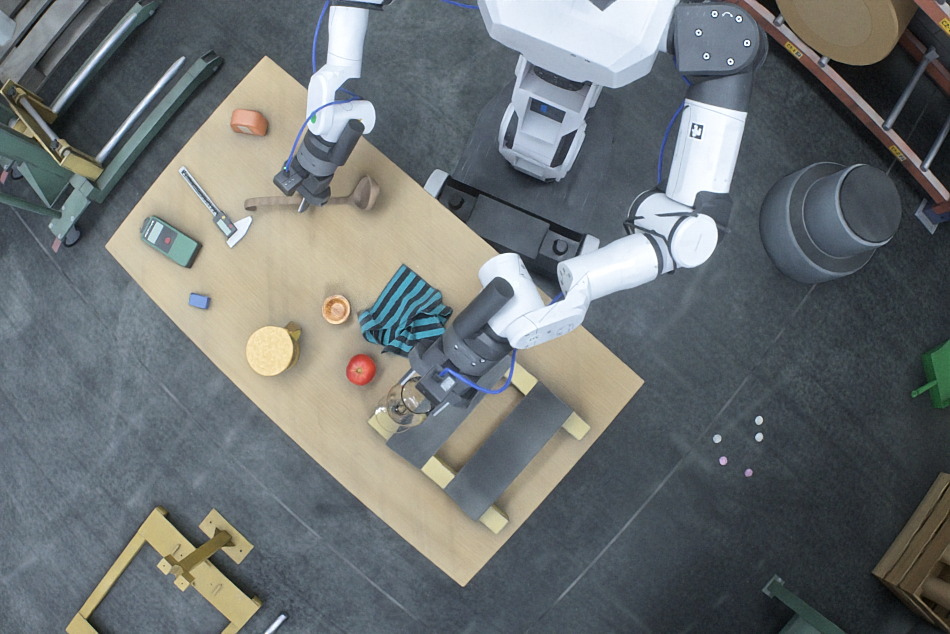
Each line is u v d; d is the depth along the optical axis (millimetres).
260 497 2064
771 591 1989
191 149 1354
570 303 816
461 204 1909
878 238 1698
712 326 2106
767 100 2165
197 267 1335
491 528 1252
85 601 2027
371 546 2053
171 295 1330
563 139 1442
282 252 1337
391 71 2169
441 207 1344
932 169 2150
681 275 2118
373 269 1334
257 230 1340
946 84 2022
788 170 2146
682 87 2166
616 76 832
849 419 2081
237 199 1345
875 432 2077
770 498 2062
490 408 1314
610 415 1313
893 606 2024
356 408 1314
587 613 2035
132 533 2050
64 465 2067
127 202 2137
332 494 2065
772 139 2154
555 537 2055
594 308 2110
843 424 2080
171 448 2074
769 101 2164
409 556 2050
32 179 1993
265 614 2032
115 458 2070
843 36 1810
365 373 1265
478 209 1939
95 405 2084
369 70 2170
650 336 2103
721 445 2076
